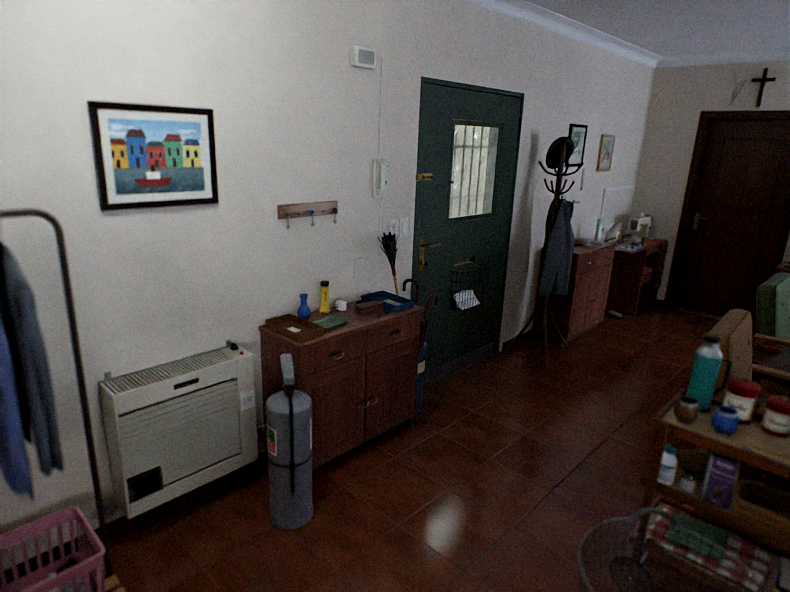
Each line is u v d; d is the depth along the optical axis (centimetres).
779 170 508.3
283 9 232.8
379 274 316.5
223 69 219.2
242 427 247.3
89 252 197.6
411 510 251.9
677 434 188.4
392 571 216.0
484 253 396.2
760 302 332.6
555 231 407.4
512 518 249.0
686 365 433.3
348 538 232.8
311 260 276.1
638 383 396.4
